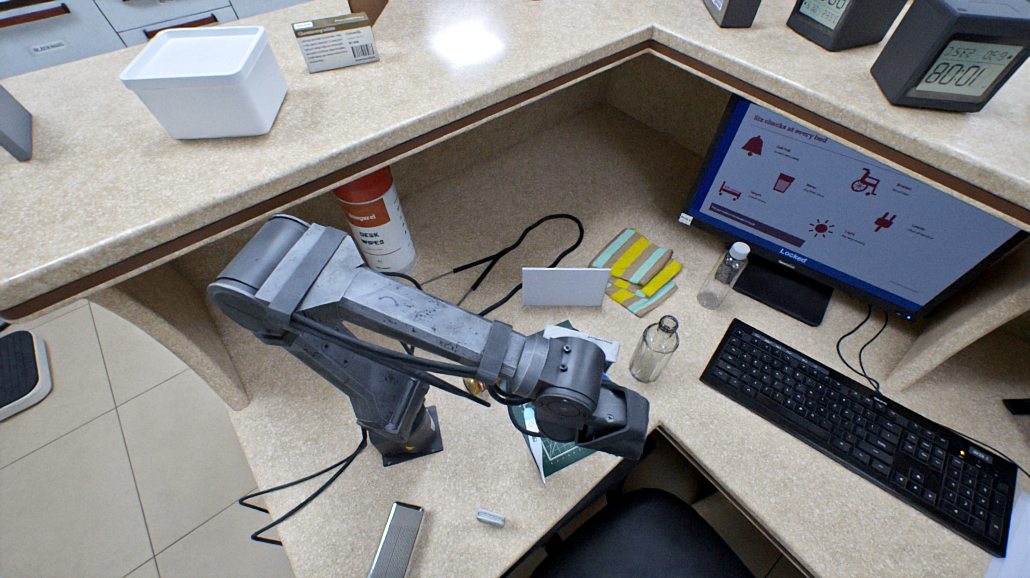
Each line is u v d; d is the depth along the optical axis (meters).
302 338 0.409
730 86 0.620
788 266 0.802
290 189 0.455
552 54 0.596
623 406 0.386
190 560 1.230
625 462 0.722
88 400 1.517
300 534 0.591
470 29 0.643
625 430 0.364
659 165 1.091
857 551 0.583
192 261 0.789
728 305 0.829
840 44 0.598
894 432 0.658
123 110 0.504
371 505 0.614
